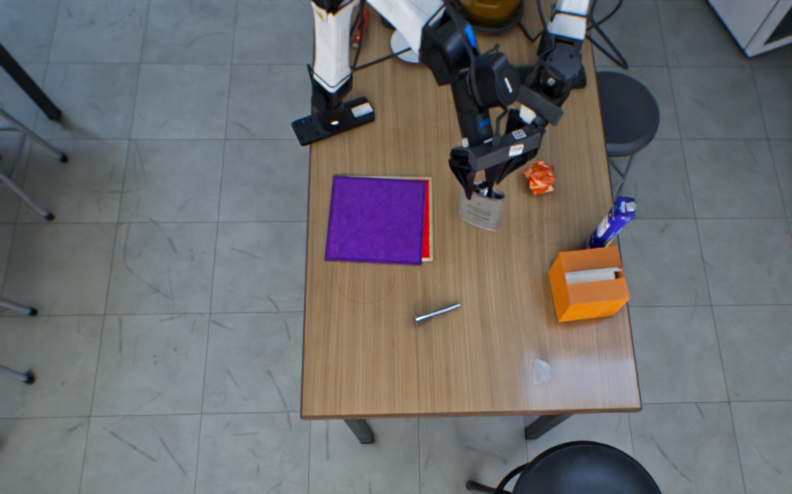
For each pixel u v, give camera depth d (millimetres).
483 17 1233
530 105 844
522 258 1115
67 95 2080
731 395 1855
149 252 1916
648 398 1841
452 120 1201
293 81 2138
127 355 1811
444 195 1149
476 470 1752
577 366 1056
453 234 1124
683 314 1930
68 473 1701
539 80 899
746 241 2021
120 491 1692
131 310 1855
